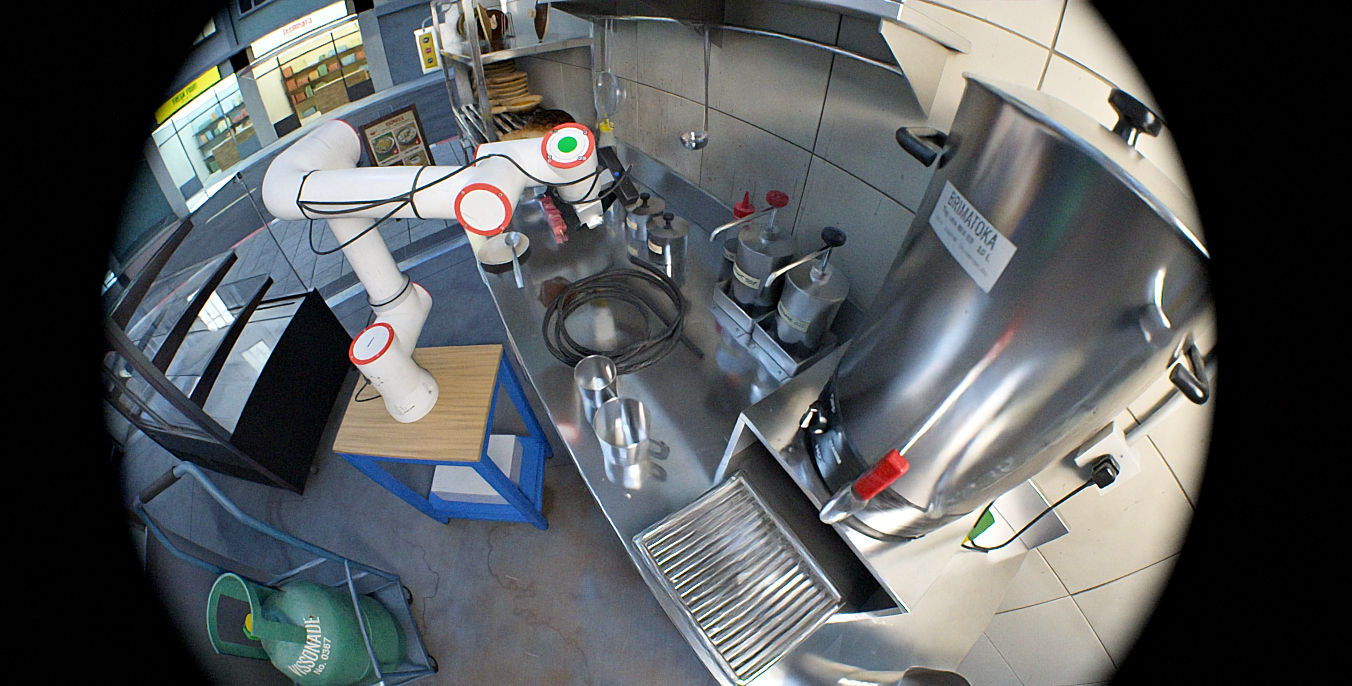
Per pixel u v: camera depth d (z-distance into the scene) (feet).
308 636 1.674
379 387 2.312
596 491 1.719
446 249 7.653
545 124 3.744
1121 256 0.292
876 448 0.987
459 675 2.955
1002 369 0.569
